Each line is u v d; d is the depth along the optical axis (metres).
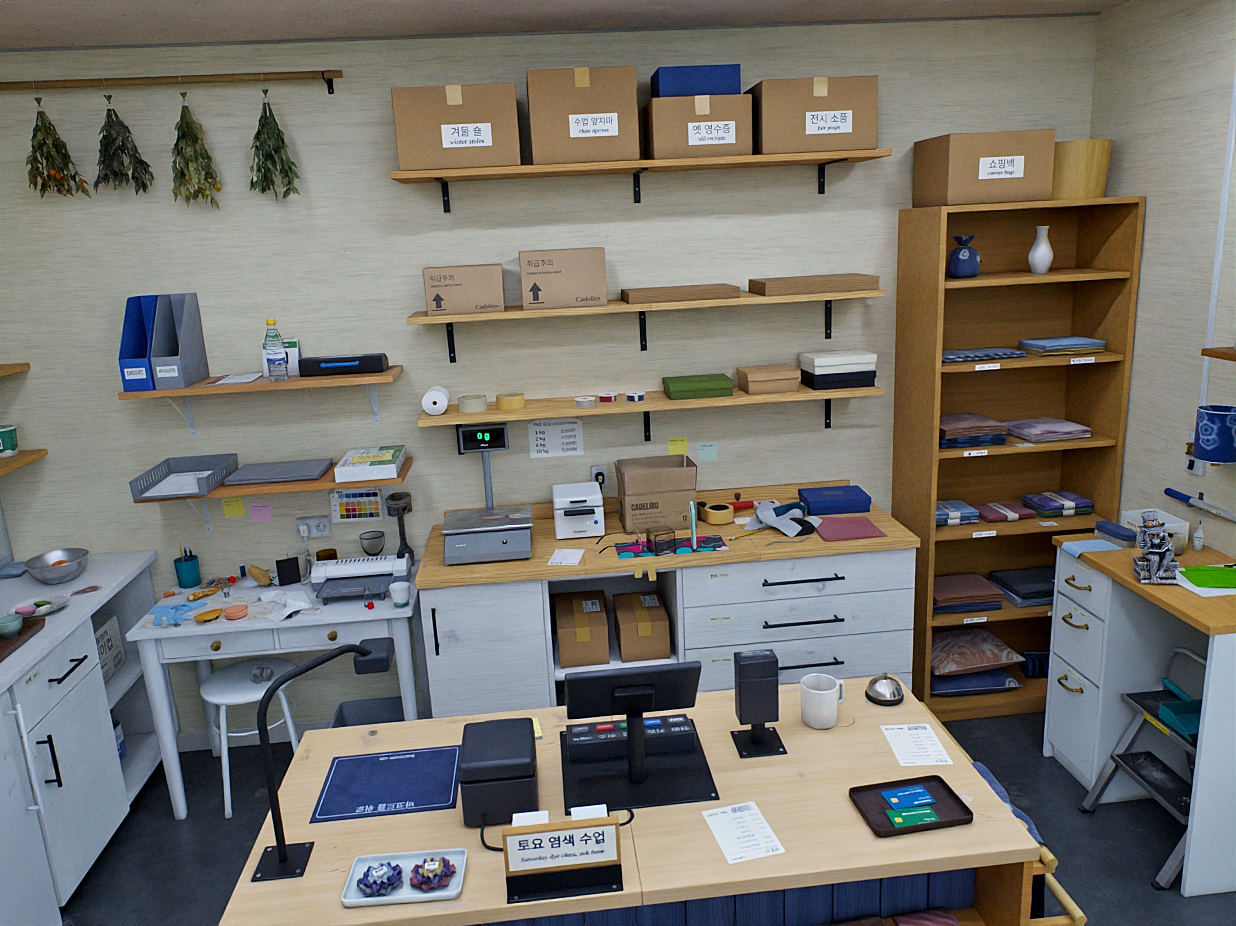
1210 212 2.823
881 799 1.679
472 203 3.234
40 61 2.996
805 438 3.562
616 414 3.465
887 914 1.738
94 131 3.061
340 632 3.078
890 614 3.152
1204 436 2.730
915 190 3.317
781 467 3.581
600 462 3.504
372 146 3.157
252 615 3.070
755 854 1.554
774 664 1.829
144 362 3.002
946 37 3.259
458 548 3.054
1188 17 2.858
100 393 3.262
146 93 3.049
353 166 3.166
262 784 3.359
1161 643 2.886
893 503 3.638
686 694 1.769
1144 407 3.195
